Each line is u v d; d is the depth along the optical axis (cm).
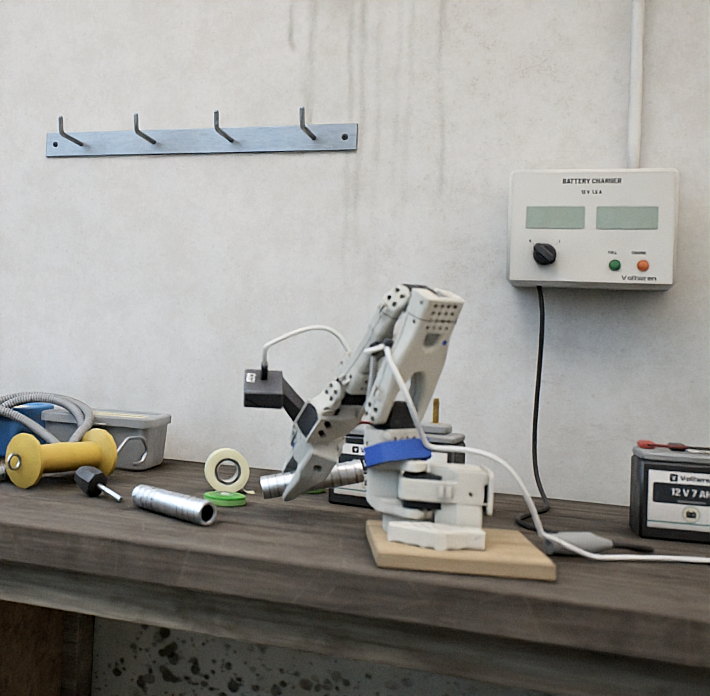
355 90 152.7
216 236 160.1
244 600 99.3
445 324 99.4
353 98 152.8
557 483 139.4
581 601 85.0
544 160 142.0
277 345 155.5
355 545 102.8
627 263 129.2
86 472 123.3
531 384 141.3
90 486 122.3
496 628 87.3
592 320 138.7
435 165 147.7
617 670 86.6
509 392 142.4
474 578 91.2
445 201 146.9
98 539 102.0
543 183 133.4
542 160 142.1
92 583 105.7
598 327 138.4
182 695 158.6
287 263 155.5
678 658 81.9
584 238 131.2
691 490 112.4
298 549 99.8
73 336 168.9
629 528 119.4
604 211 130.4
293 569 94.3
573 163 140.6
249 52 159.4
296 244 155.1
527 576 91.4
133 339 164.7
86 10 170.8
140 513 114.5
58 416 148.6
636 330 136.6
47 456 128.2
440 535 94.7
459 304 99.0
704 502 112.0
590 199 131.2
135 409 164.0
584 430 138.4
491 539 101.0
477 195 145.3
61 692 157.8
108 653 163.8
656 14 137.5
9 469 128.9
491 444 142.9
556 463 139.6
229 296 158.8
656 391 135.3
